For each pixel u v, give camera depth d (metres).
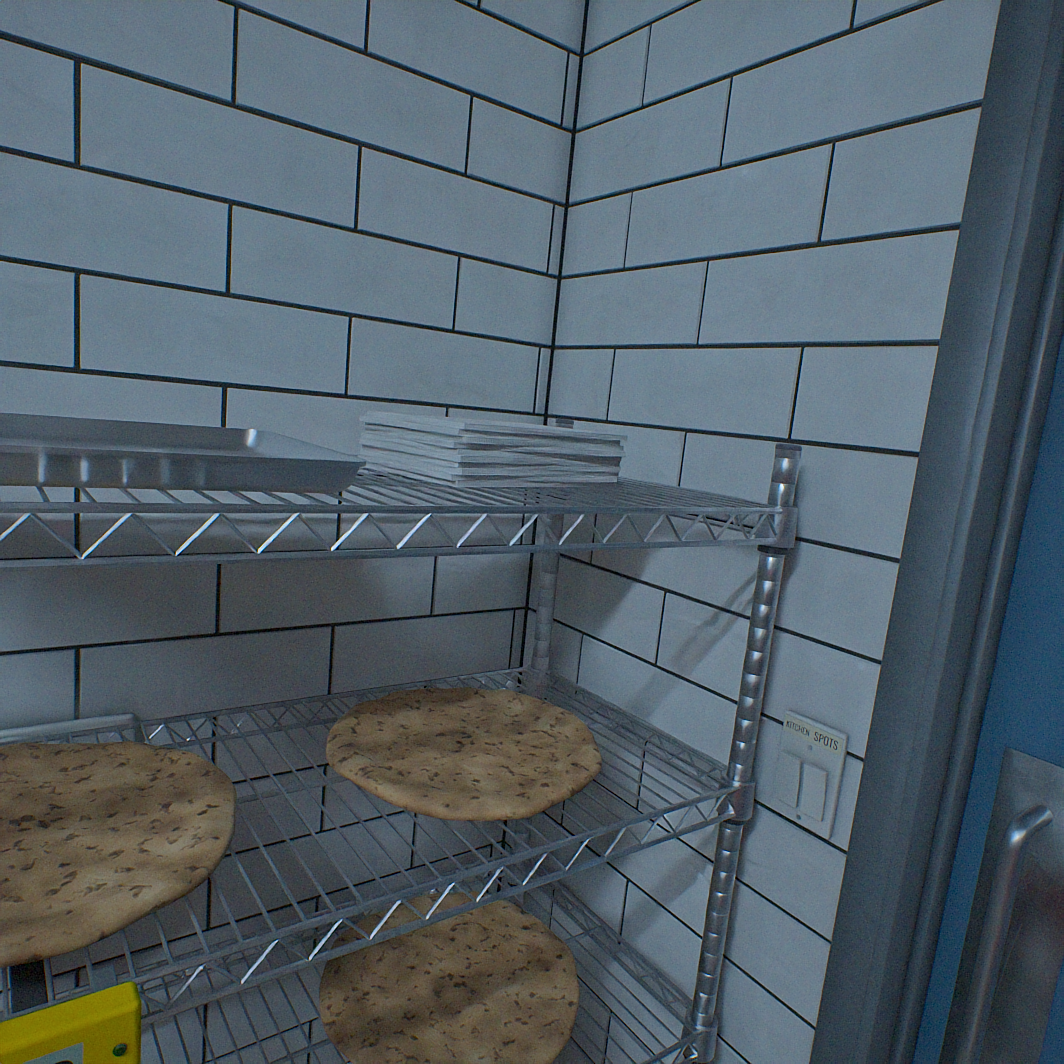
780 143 0.839
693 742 0.958
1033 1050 0.720
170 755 0.733
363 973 0.894
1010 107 0.649
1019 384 0.684
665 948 1.004
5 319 0.777
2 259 0.768
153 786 0.686
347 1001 0.844
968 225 0.677
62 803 0.649
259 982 0.529
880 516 0.755
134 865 0.572
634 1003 1.053
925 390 0.717
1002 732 0.738
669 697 0.990
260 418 0.942
